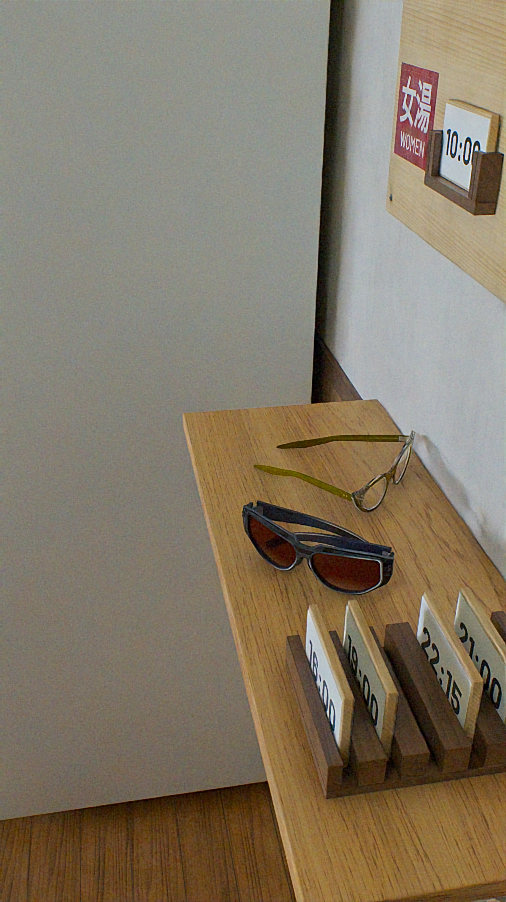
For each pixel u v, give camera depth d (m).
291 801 0.537
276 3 0.994
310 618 0.591
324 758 0.532
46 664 1.408
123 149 1.041
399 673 0.616
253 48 1.013
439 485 0.870
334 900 0.480
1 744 1.475
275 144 1.071
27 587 1.327
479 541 0.785
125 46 0.987
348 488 0.862
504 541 0.734
